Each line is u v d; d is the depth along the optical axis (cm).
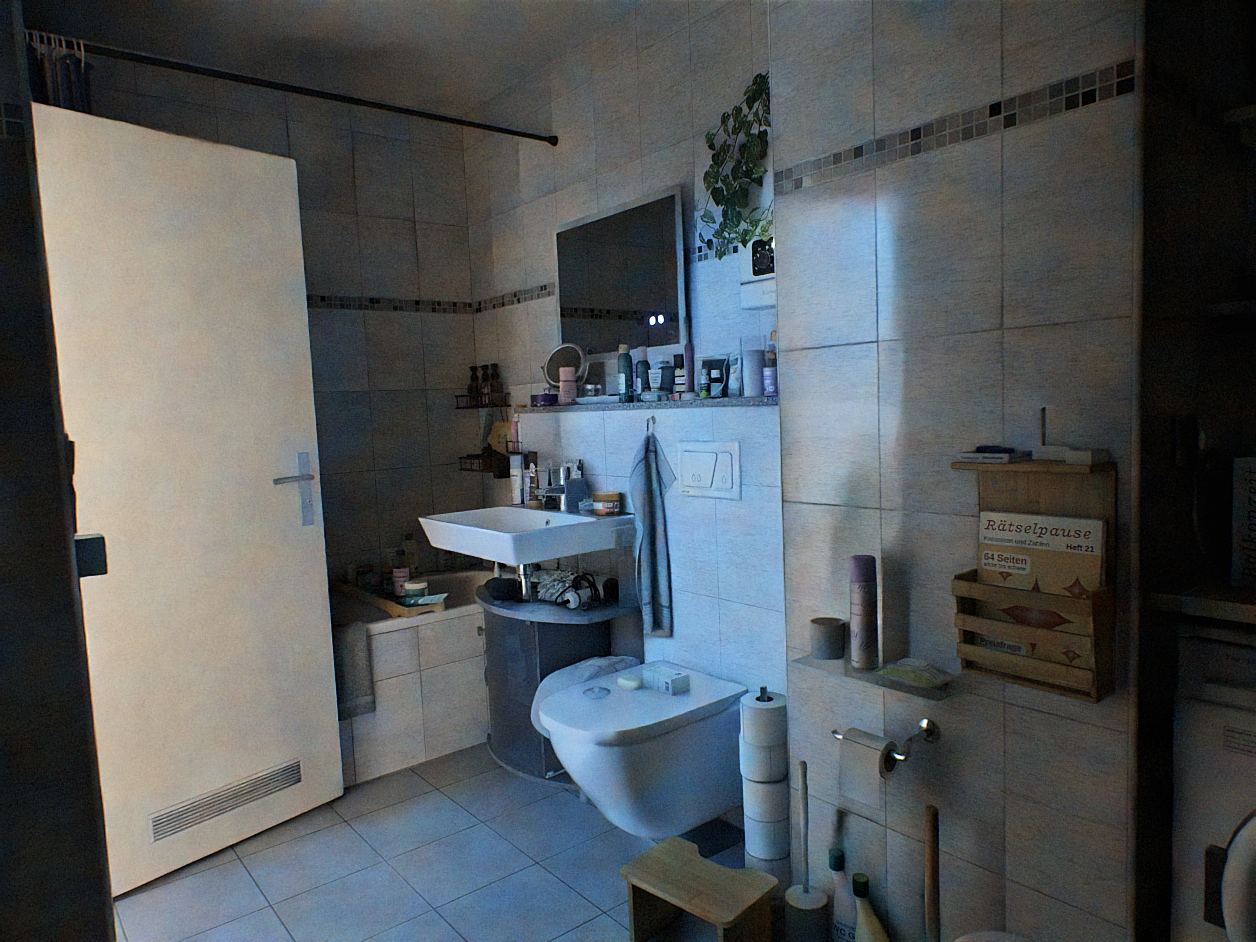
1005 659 139.8
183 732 228.7
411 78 324.5
